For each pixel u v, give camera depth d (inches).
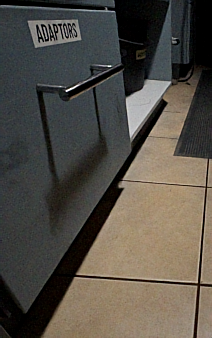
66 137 12.52
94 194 16.27
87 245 19.32
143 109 32.21
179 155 32.52
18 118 9.28
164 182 27.24
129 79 36.46
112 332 14.35
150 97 36.87
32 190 10.38
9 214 9.26
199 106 50.16
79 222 14.60
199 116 45.24
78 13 12.62
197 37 88.07
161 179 27.67
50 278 16.64
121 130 20.22
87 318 14.87
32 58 9.72
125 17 40.70
